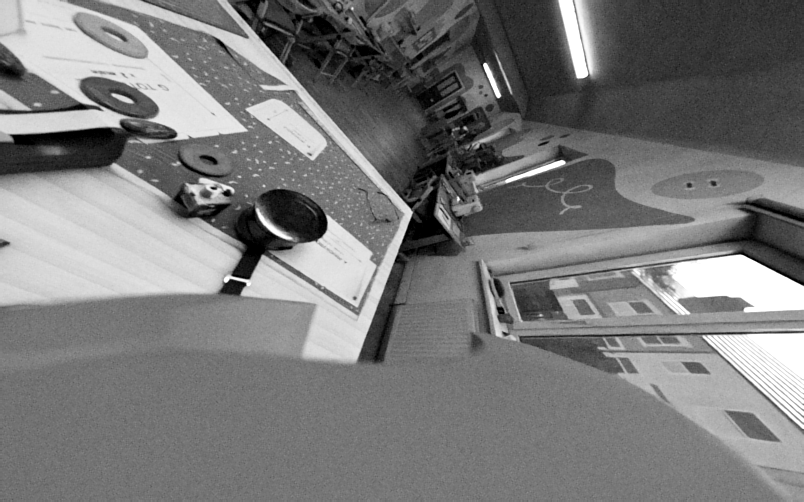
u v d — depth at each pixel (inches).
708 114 67.84
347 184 22.84
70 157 7.46
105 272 7.71
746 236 49.00
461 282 69.80
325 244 16.52
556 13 118.39
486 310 56.53
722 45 60.88
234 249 11.38
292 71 92.61
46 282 6.72
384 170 125.48
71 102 8.94
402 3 134.51
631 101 97.11
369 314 17.04
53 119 6.89
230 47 17.61
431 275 80.59
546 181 98.68
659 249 55.77
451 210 86.17
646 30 78.23
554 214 76.19
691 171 62.85
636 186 68.43
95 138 7.64
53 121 6.89
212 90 14.67
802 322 35.71
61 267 7.05
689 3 62.84
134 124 9.69
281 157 17.00
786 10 47.78
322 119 24.79
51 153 7.05
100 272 7.62
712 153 64.81
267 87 19.37
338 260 16.85
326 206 18.64
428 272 83.10
